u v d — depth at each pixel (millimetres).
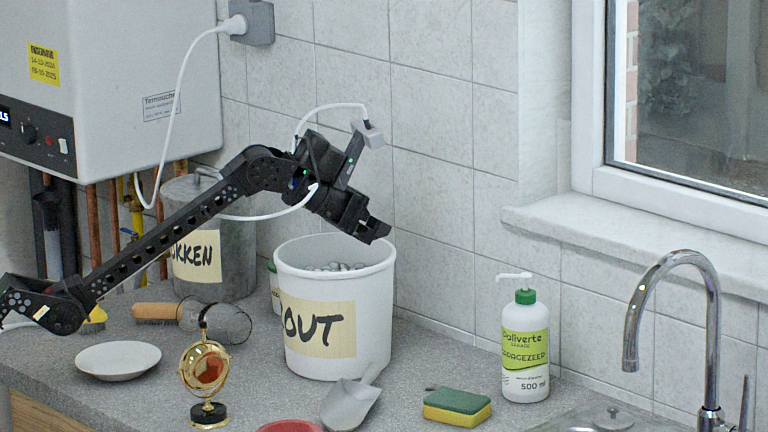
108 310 3760
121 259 3269
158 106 3847
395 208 3656
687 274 3150
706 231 3283
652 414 3268
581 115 3435
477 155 3464
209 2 3875
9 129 3907
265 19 3761
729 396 3175
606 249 3265
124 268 3307
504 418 3267
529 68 3359
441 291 3619
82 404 3367
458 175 3511
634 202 3394
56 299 3235
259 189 3278
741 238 3244
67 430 3549
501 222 3433
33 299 3224
